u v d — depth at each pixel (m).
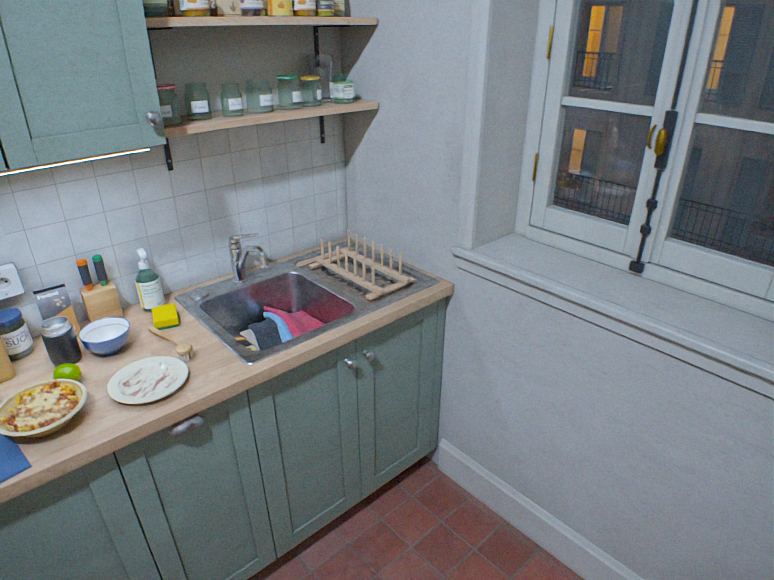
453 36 1.457
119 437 1.113
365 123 1.866
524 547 1.847
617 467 1.499
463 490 2.087
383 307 1.628
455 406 1.993
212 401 1.254
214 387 1.264
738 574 1.297
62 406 1.123
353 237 2.150
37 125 1.041
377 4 1.635
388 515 1.979
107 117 1.129
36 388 1.178
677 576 1.449
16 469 1.009
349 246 1.953
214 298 1.690
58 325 1.341
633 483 1.472
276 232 1.923
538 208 1.686
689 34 1.176
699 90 1.220
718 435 1.234
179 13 1.345
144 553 1.307
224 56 1.570
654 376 1.320
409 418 1.956
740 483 1.225
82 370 1.322
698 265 1.356
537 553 1.823
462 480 2.085
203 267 1.768
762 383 1.106
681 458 1.330
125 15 1.072
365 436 1.790
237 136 1.684
